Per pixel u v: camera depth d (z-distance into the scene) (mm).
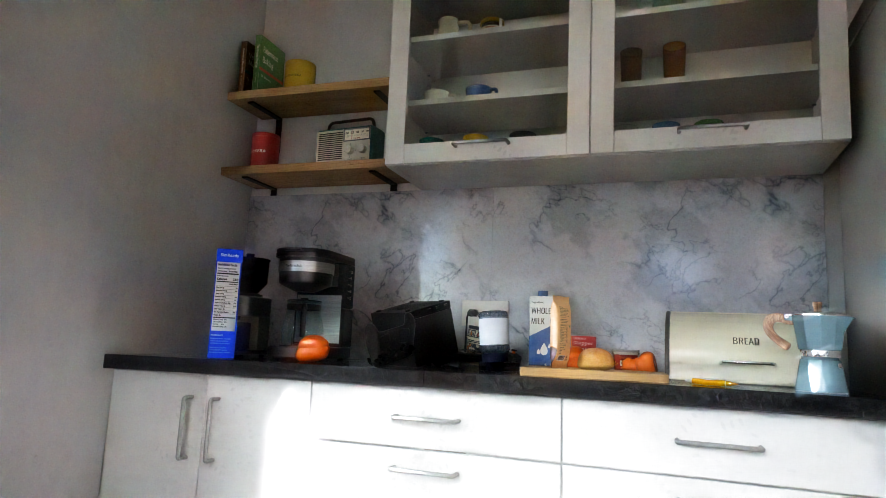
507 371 1749
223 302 1875
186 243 2230
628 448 1452
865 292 1653
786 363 1600
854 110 1742
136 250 2024
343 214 2415
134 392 1899
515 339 2141
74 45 1827
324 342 1847
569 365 1798
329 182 2403
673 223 2038
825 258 1892
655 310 2016
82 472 1842
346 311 2120
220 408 1801
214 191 2369
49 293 1746
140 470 1852
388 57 2470
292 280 1964
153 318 2088
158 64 2120
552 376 1561
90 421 1865
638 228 2069
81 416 1838
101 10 1915
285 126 2572
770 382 1603
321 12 2598
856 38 1728
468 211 2260
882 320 1528
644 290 2035
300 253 1966
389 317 1788
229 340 1867
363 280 2349
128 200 1996
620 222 2089
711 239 1996
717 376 1642
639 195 2083
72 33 1822
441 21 2172
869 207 1615
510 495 1518
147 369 1848
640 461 1441
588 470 1472
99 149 1899
